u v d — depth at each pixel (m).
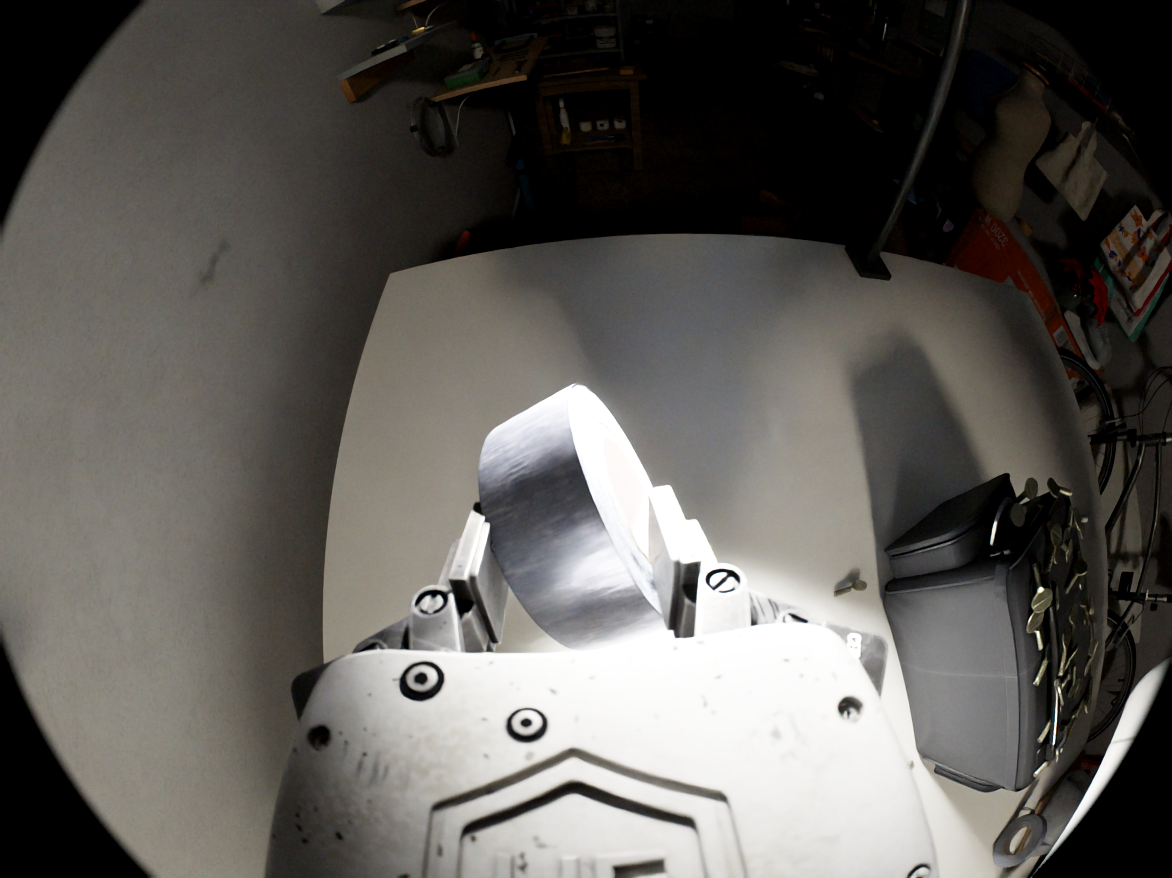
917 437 0.332
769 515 0.326
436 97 0.702
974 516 0.176
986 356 0.356
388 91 0.534
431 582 0.333
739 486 0.340
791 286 0.423
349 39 0.339
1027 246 0.705
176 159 0.150
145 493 0.190
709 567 0.092
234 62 0.147
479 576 0.096
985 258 0.971
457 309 0.457
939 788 0.155
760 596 0.087
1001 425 0.316
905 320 0.391
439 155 0.846
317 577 0.464
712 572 0.092
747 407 0.368
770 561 0.310
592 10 1.760
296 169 0.369
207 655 0.222
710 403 0.374
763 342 0.395
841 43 1.245
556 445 0.117
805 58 2.151
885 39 0.956
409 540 0.351
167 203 0.166
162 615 0.177
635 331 0.415
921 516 0.300
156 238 0.168
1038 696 0.070
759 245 0.455
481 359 0.422
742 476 0.343
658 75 2.684
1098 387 0.409
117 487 0.151
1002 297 0.396
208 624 0.241
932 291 0.408
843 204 1.650
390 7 0.391
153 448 0.206
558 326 0.428
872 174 1.812
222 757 0.168
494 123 1.267
